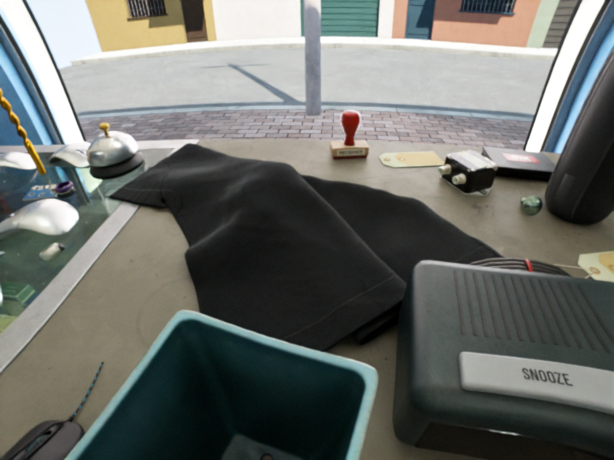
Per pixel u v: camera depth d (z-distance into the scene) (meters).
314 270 0.257
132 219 0.349
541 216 0.337
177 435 0.134
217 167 0.391
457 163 0.376
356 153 0.450
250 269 0.272
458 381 0.129
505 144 2.828
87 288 0.264
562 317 0.152
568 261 0.277
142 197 0.375
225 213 0.316
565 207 0.316
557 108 1.474
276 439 0.160
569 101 1.412
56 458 0.146
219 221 0.315
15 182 1.960
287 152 0.478
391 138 2.901
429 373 0.135
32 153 0.435
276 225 0.292
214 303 0.247
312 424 0.148
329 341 0.213
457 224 0.329
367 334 0.212
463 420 0.124
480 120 3.373
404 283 0.238
